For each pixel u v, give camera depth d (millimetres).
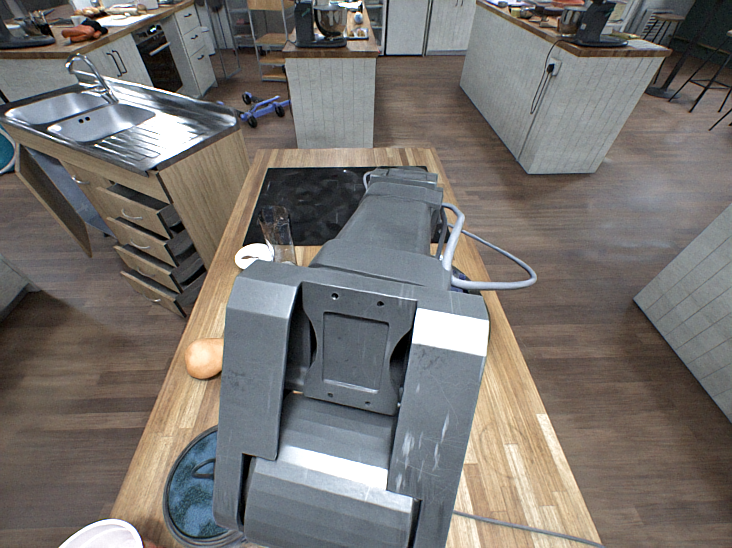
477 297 108
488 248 2126
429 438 100
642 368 1540
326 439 121
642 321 1728
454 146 3154
